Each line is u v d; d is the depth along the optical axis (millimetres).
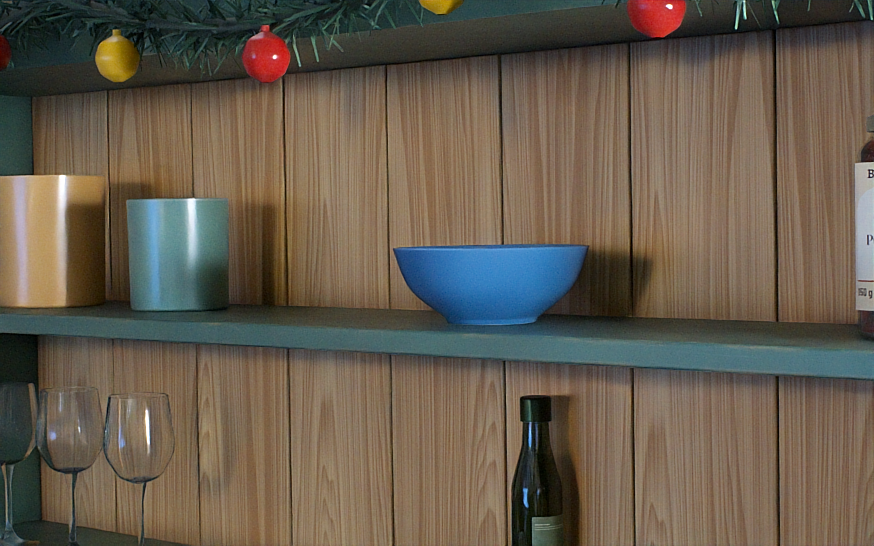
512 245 1731
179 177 2144
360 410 1958
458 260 1568
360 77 1938
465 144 1843
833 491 1575
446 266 1574
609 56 1718
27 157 2333
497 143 1814
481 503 1847
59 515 2328
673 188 1675
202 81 2113
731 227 1634
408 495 1915
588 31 1600
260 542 2073
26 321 1931
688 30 1605
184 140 2135
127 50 1615
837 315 1566
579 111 1744
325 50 1745
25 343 2335
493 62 1814
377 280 1933
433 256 1578
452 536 1875
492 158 1819
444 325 1619
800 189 1585
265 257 2049
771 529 1618
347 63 1897
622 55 1707
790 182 1592
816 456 1585
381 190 1924
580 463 1760
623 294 1717
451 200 1858
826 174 1568
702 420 1663
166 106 2155
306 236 2003
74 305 2061
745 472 1634
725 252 1640
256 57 1480
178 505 2168
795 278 1592
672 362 1377
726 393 1645
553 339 1453
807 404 1589
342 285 1969
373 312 1855
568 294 1761
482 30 1577
